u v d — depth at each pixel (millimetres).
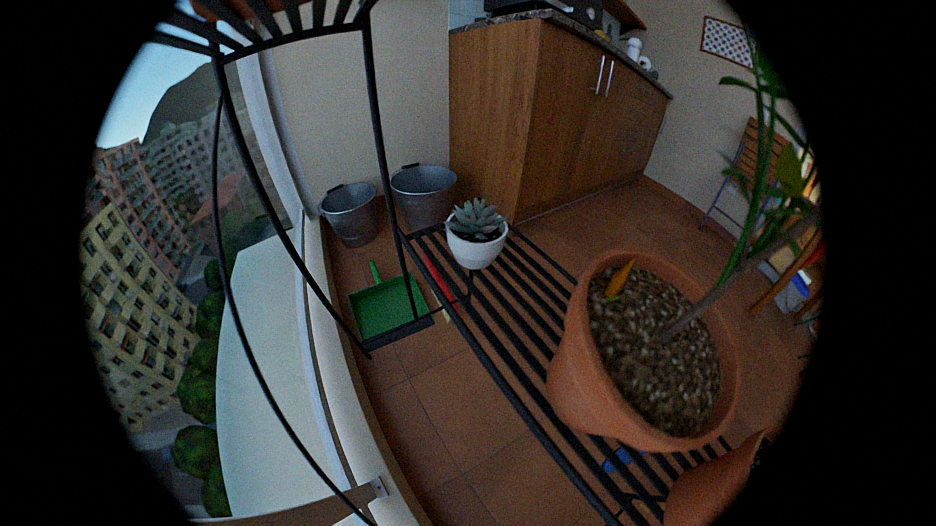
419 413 499
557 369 172
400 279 805
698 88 820
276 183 799
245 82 475
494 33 562
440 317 721
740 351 451
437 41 751
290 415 447
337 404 420
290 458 357
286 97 612
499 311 736
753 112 488
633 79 749
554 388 177
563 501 302
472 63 728
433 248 966
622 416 77
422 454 419
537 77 544
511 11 560
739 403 305
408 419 486
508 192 895
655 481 103
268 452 350
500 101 713
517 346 248
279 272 853
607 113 819
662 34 803
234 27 65
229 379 476
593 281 163
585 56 552
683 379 90
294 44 491
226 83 121
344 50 610
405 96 873
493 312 283
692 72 790
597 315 138
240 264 884
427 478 374
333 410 408
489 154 903
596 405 96
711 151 965
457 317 251
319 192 947
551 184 930
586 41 507
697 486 59
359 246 967
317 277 710
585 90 664
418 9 609
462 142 1040
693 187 1232
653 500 87
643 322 129
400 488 304
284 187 832
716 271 822
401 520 243
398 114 916
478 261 307
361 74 713
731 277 64
